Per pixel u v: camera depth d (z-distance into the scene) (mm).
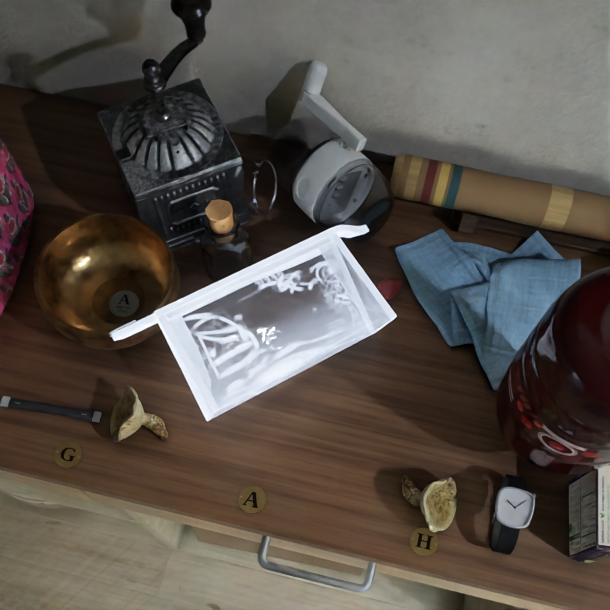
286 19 714
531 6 637
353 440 752
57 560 1499
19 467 738
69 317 764
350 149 770
